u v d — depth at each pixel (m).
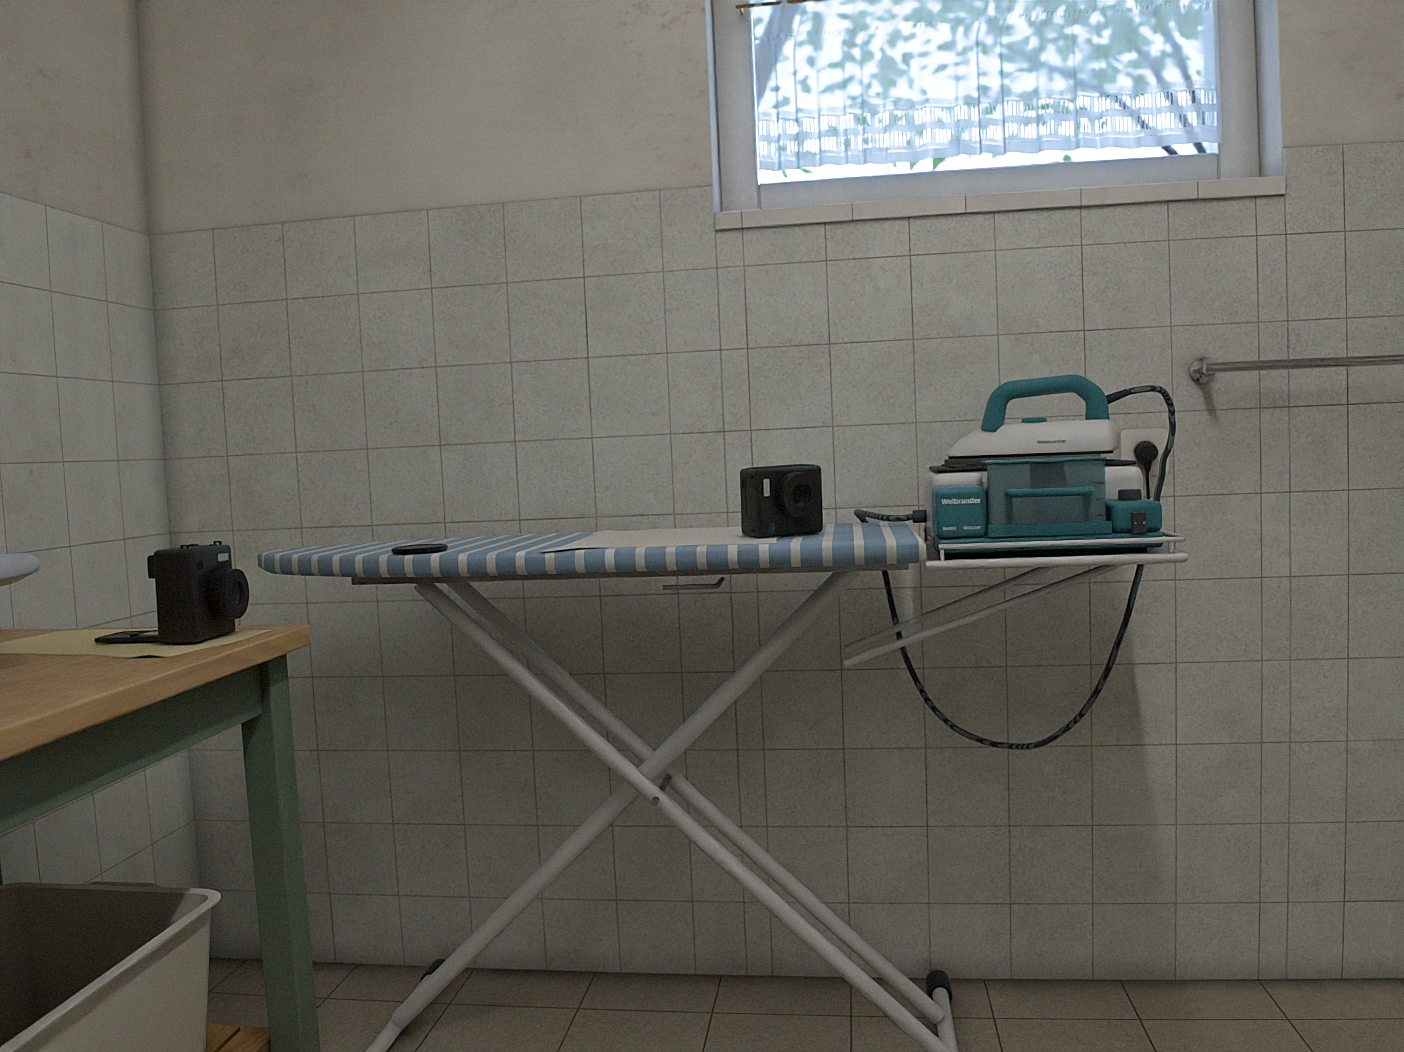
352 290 2.081
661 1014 1.945
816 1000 1.970
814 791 2.032
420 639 2.115
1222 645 1.911
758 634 2.024
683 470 2.020
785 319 1.973
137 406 2.083
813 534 1.687
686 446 2.015
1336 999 1.858
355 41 2.051
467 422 2.069
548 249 2.023
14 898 1.513
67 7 1.909
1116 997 1.919
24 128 1.802
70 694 1.078
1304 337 1.853
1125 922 1.971
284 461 2.126
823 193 2.052
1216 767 1.928
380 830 2.158
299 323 2.101
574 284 2.021
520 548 1.670
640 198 1.992
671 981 2.068
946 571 1.968
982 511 1.560
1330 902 1.918
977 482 1.645
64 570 1.868
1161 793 1.945
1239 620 1.904
